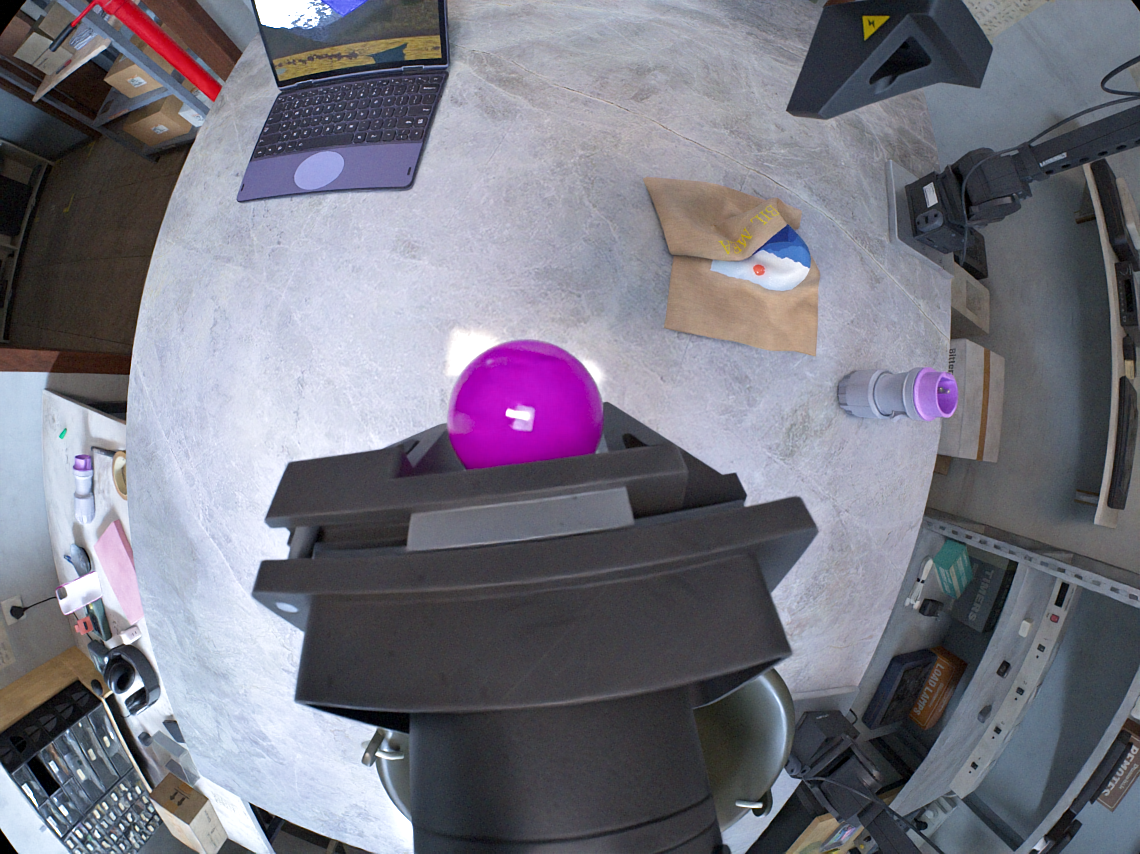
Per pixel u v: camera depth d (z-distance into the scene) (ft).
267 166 1.171
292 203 1.240
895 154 1.409
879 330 1.467
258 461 1.319
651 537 0.199
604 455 0.242
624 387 1.404
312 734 1.431
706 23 1.285
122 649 1.566
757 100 1.341
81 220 3.198
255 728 1.407
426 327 1.336
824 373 1.459
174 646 1.334
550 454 0.311
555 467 0.237
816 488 1.496
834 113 0.247
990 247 3.134
